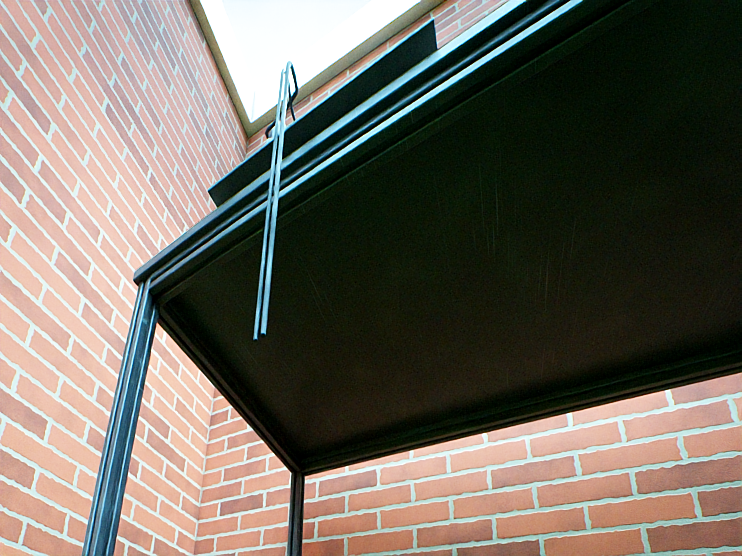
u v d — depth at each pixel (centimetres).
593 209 55.8
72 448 108.8
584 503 93.5
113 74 129.8
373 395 96.6
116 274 126.9
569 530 93.7
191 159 169.7
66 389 108.0
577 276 65.0
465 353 82.4
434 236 62.0
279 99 46.5
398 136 48.6
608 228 57.8
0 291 92.5
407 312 75.1
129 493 127.0
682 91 43.6
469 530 105.7
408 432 107.1
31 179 101.0
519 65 41.4
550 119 47.5
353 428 108.9
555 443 100.2
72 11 115.2
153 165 146.4
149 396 138.0
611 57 42.0
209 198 181.2
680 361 77.0
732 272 61.0
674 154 48.9
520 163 52.0
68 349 109.2
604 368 81.6
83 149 116.9
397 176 55.1
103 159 124.1
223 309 77.9
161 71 153.9
